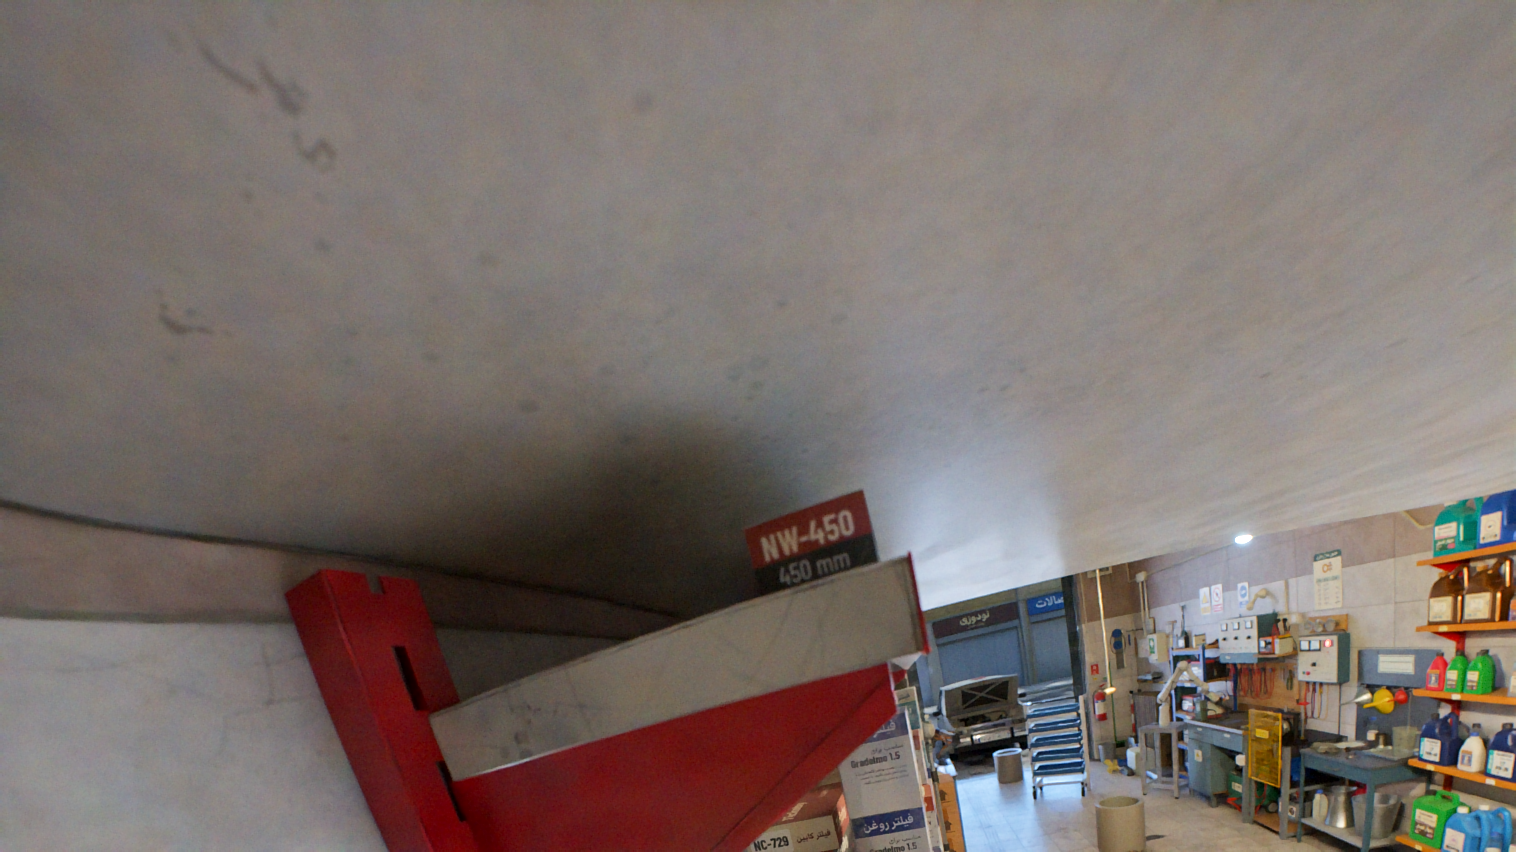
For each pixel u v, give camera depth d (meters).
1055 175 0.099
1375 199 0.117
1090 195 0.105
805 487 0.275
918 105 0.079
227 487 0.128
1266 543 3.805
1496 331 0.201
